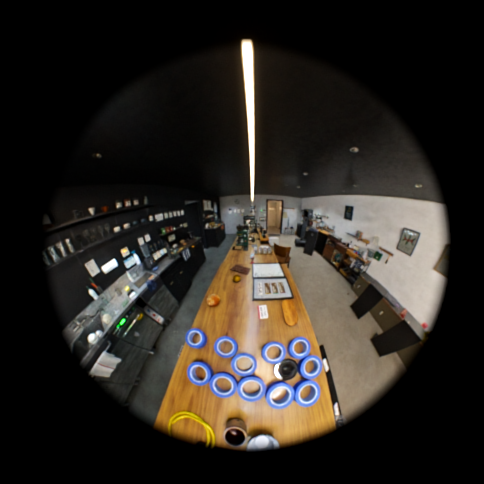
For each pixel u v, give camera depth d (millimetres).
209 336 306
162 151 328
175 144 333
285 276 743
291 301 498
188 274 1768
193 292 1553
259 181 2125
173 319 885
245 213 4985
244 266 952
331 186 1281
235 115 196
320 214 2886
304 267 2191
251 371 127
